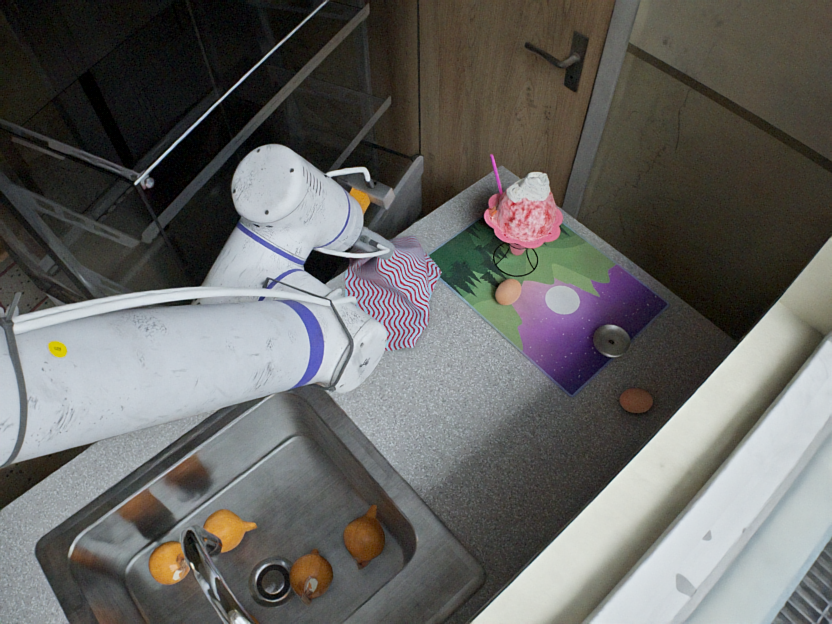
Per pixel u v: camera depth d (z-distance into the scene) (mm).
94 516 926
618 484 611
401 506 934
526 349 1084
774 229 1235
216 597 537
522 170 1806
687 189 1361
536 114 1615
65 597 856
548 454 979
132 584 1027
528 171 1787
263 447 1132
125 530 987
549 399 1033
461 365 1072
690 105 1225
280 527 1084
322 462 1151
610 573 563
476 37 1616
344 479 1132
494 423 1010
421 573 879
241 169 710
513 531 912
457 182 2133
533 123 1645
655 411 1016
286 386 608
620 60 1282
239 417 1021
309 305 653
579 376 1053
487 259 1197
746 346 697
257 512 1099
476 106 1797
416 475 964
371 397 1040
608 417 1012
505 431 1002
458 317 1127
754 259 1321
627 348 1057
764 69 1054
